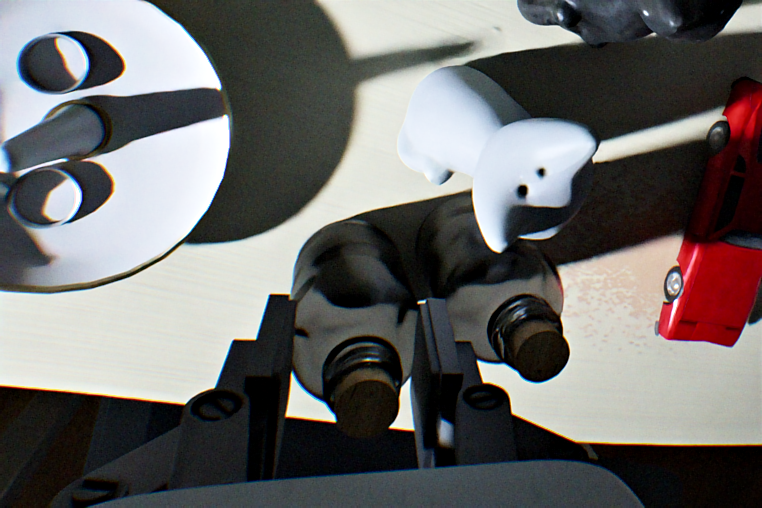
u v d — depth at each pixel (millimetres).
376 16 231
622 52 281
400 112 235
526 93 259
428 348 145
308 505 84
